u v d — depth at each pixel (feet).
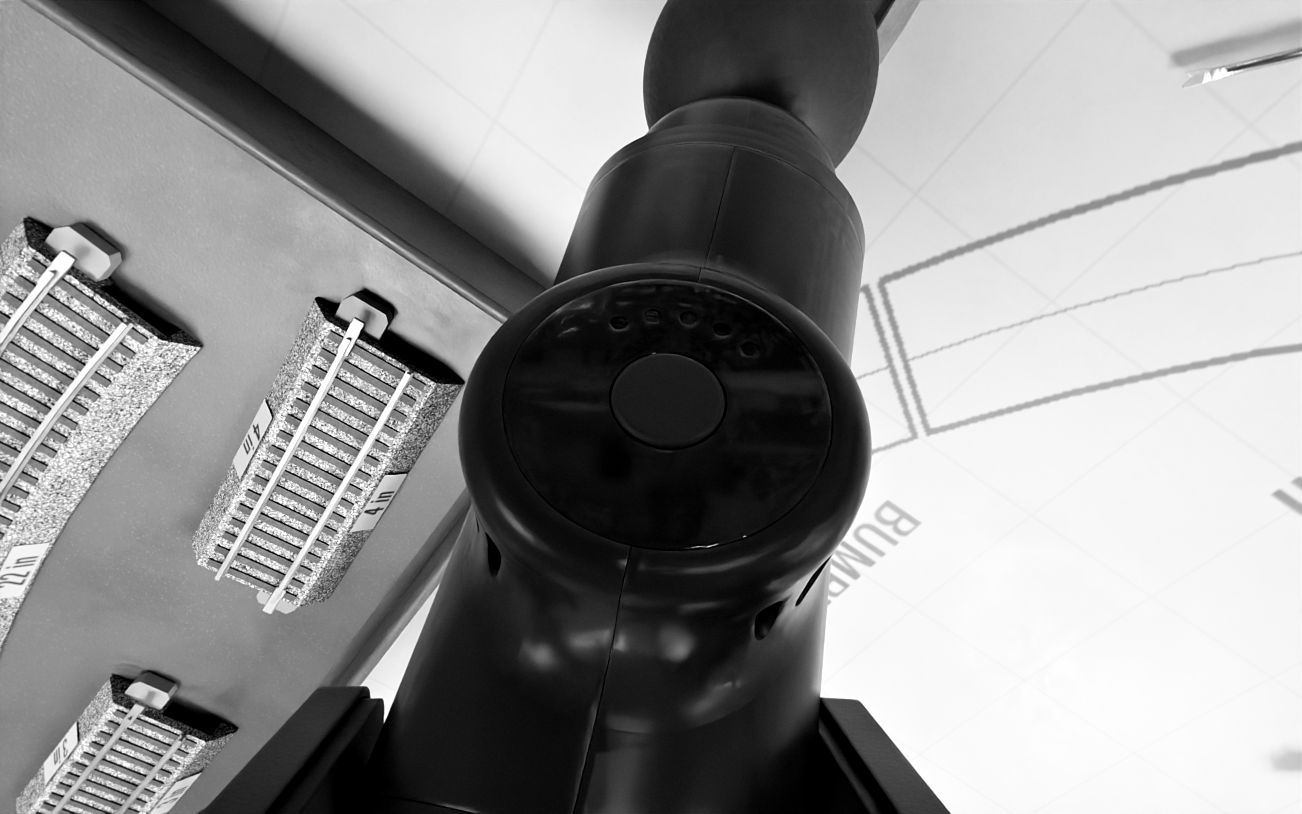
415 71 0.638
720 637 0.236
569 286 0.279
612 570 0.219
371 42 0.631
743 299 0.279
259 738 1.001
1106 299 0.698
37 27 0.633
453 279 0.598
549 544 0.223
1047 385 0.738
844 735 0.280
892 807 0.238
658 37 0.474
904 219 0.671
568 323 0.268
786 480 0.237
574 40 0.620
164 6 0.631
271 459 0.771
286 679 0.953
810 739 0.272
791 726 0.259
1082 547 0.821
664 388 0.252
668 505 0.230
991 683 0.917
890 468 0.789
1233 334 0.709
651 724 0.230
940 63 0.617
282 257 0.703
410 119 0.654
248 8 0.627
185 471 0.817
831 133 0.466
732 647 0.242
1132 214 0.665
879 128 0.639
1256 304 0.697
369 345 0.707
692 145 0.362
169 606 0.904
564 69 0.630
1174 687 0.900
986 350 0.724
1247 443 0.757
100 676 0.957
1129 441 0.762
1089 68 0.617
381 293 0.713
